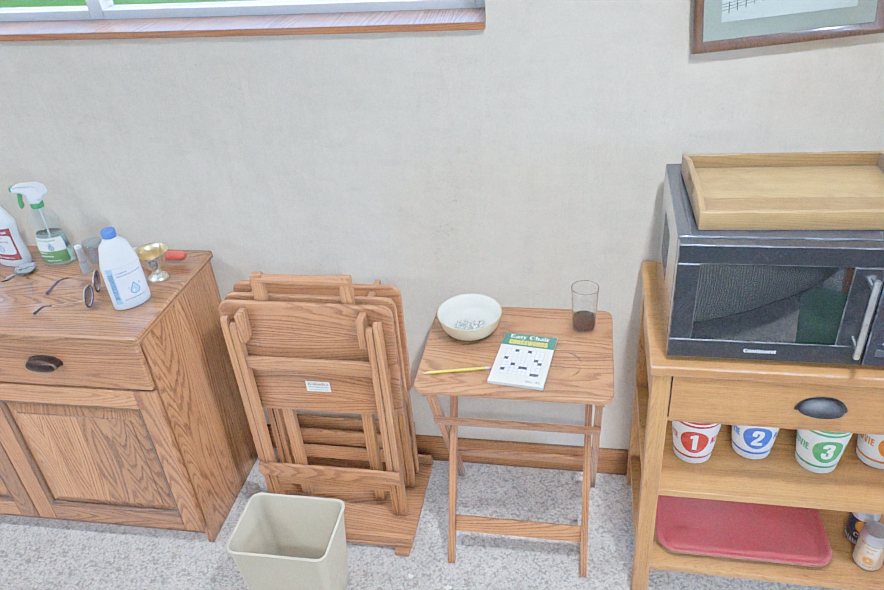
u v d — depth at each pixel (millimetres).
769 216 1466
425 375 1863
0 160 2170
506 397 1785
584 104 1788
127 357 1901
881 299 1457
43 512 2335
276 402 2174
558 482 2406
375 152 1951
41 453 2176
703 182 1658
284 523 2110
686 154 1715
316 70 1857
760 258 1452
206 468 2240
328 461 2510
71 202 2209
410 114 1877
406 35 1771
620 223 1941
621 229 1950
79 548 2329
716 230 1496
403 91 1847
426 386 1827
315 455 2387
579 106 1793
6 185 2215
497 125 1853
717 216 1481
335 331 1990
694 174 1590
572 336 1952
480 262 2079
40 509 2329
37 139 2109
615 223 1944
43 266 2182
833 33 1587
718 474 1856
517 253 2043
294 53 1843
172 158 2067
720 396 1632
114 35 1878
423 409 2422
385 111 1884
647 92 1748
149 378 1936
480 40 1748
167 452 2078
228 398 2362
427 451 2504
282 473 2259
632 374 2201
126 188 2148
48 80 2001
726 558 1980
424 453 2512
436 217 2025
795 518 2060
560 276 2060
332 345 2019
